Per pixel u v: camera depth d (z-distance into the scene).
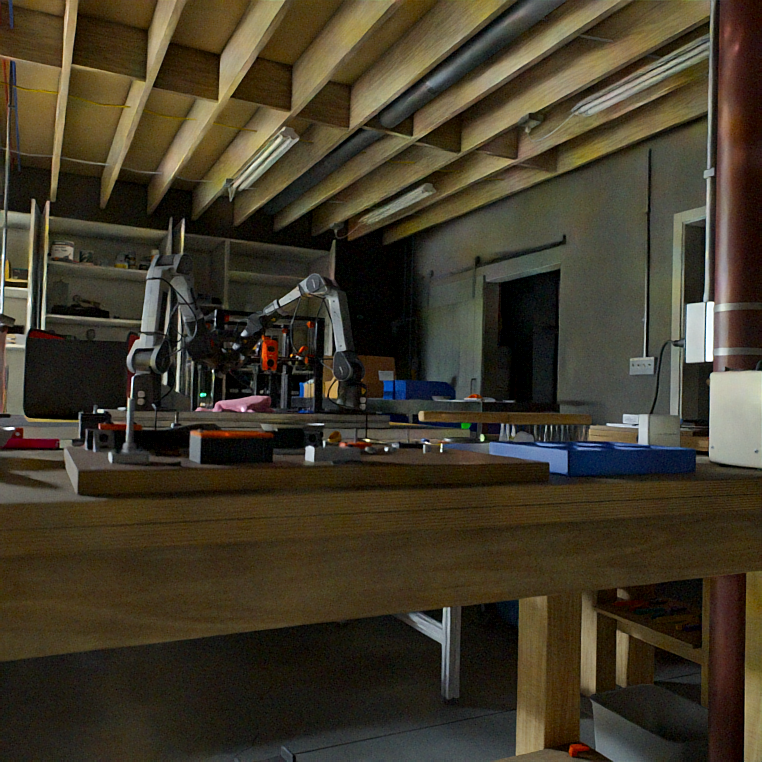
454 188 5.630
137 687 2.328
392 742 2.001
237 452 0.614
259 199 6.207
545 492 0.673
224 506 0.541
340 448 0.663
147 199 6.657
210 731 2.037
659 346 4.513
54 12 3.686
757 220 1.270
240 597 0.606
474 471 0.677
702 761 1.415
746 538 0.883
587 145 4.867
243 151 5.148
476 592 0.710
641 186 4.696
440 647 2.783
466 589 0.705
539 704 1.383
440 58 3.474
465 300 6.462
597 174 5.072
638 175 4.723
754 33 1.278
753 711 0.980
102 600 0.558
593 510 0.699
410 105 4.129
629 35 3.443
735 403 0.920
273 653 2.668
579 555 0.768
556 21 3.304
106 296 6.475
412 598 0.678
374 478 0.631
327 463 0.636
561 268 5.384
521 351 6.935
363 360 5.463
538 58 3.448
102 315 6.019
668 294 4.464
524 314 6.913
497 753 1.956
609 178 4.963
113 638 0.562
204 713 2.151
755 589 0.983
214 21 3.727
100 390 2.154
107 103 4.823
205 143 5.533
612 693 1.622
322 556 0.639
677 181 4.433
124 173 6.348
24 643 0.534
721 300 1.297
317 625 3.011
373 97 4.129
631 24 3.434
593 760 1.326
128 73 3.791
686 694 2.396
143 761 1.862
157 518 0.519
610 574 0.786
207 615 0.594
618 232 4.867
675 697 1.615
